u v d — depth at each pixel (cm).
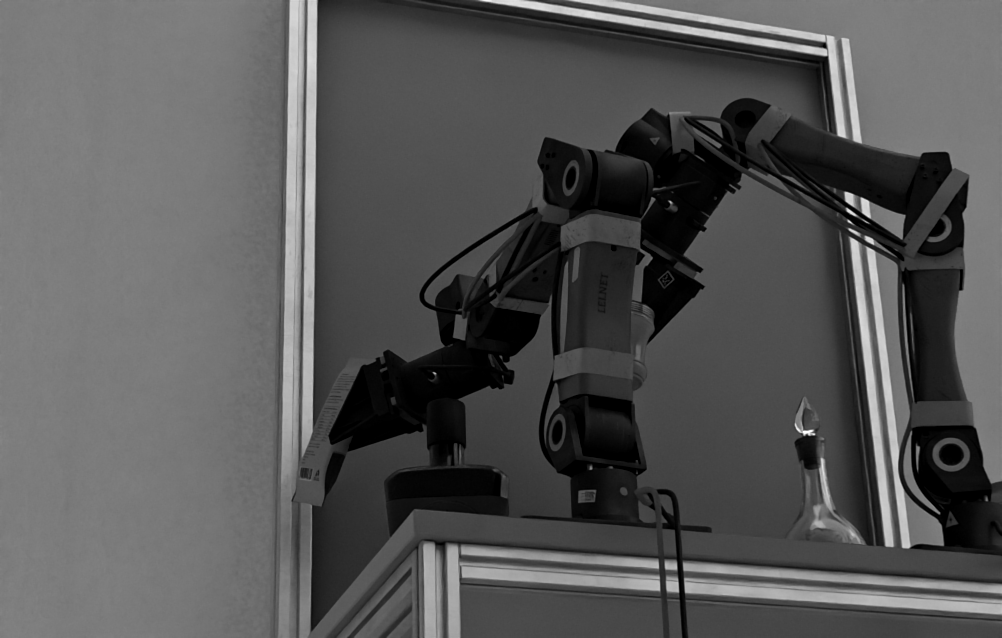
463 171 267.2
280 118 261.8
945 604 190.1
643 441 258.7
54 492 234.0
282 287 247.7
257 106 265.0
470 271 261.1
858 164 215.9
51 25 259.8
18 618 226.5
